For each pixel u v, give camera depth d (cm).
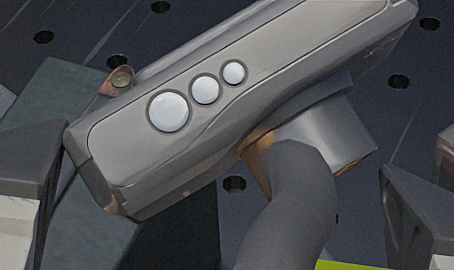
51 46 62.9
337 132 26.6
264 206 53.7
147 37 63.0
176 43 62.5
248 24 25.6
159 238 41.8
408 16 25.8
